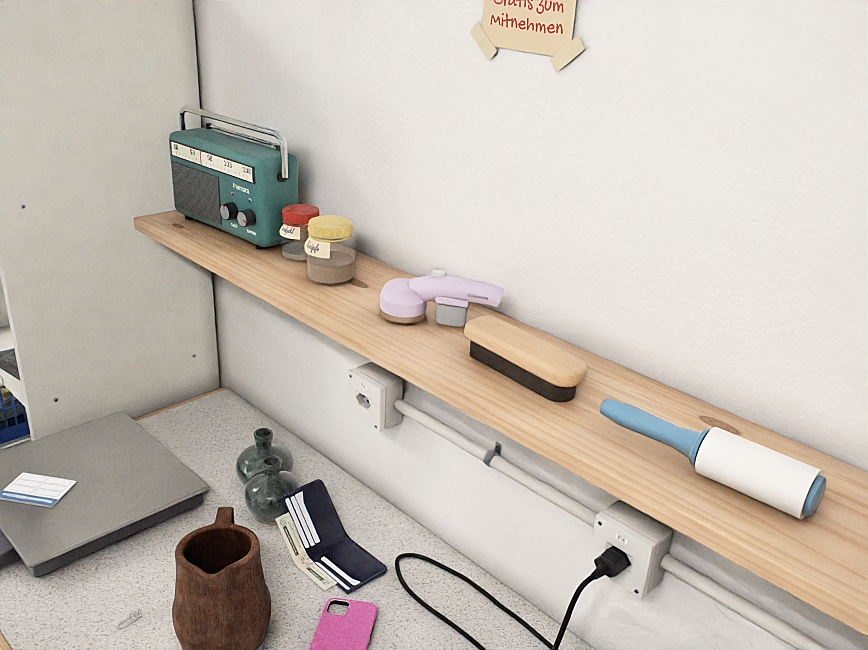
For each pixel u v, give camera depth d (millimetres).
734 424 884
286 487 1371
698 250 891
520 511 1212
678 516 741
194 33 1498
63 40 1344
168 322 1664
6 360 1634
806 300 818
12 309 1433
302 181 1397
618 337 999
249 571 1052
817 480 721
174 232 1355
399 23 1127
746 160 825
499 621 1209
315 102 1311
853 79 734
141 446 1492
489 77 1038
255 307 1621
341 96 1261
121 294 1570
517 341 945
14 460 1433
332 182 1335
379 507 1438
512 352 931
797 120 778
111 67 1413
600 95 929
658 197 909
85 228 1476
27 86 1329
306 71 1306
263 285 1169
